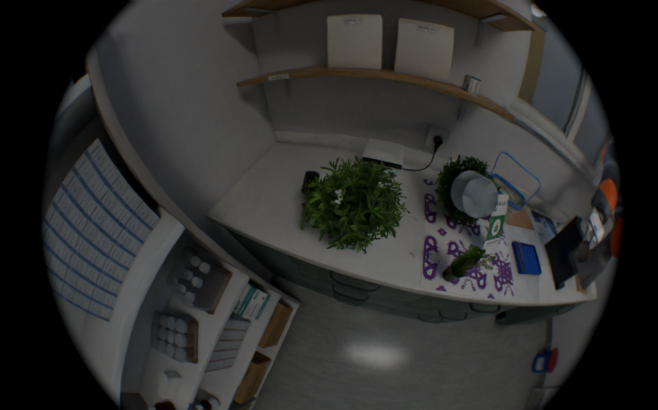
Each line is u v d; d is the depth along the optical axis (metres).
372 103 0.557
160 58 0.167
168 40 0.149
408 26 0.229
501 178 0.461
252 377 0.560
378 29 0.259
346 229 0.312
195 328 0.319
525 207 0.488
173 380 0.168
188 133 0.384
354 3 0.262
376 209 0.313
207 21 0.208
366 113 0.599
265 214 0.531
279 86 0.604
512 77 0.222
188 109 0.348
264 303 0.674
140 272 0.154
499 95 0.304
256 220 0.517
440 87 0.288
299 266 0.625
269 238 0.473
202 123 0.420
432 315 0.682
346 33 0.289
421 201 0.539
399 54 0.304
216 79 0.389
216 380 0.403
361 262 0.417
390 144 0.532
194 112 0.373
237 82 0.478
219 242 0.641
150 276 0.165
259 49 0.466
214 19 0.222
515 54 0.150
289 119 0.734
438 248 0.422
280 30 0.388
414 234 0.459
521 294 0.271
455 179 0.404
